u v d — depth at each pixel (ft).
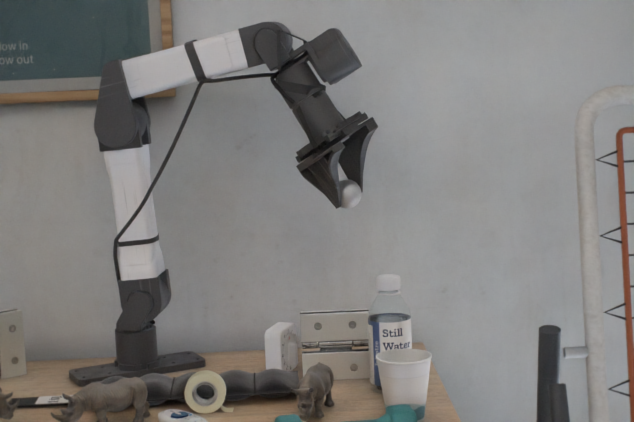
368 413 5.516
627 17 6.538
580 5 6.521
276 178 6.601
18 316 6.330
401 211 6.647
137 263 6.162
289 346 6.180
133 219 6.093
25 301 6.652
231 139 6.563
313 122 5.949
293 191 6.613
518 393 6.812
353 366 6.056
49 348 6.693
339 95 6.548
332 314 6.008
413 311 6.728
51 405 5.800
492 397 6.811
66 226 6.602
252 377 5.927
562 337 6.775
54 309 6.663
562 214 6.677
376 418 5.442
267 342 6.109
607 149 6.635
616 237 6.705
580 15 6.529
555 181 6.651
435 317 6.736
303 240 6.653
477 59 6.544
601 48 6.557
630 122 6.618
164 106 6.527
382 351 5.750
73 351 6.700
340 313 6.011
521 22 6.524
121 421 5.549
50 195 6.575
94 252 6.626
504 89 6.571
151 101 6.522
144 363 6.254
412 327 6.740
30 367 6.517
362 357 6.040
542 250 6.702
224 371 6.287
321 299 6.702
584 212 5.855
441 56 6.536
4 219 6.586
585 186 5.853
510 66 6.555
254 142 6.569
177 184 6.588
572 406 6.833
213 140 6.561
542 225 6.683
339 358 6.040
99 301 6.665
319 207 6.630
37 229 6.599
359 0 6.481
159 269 6.226
